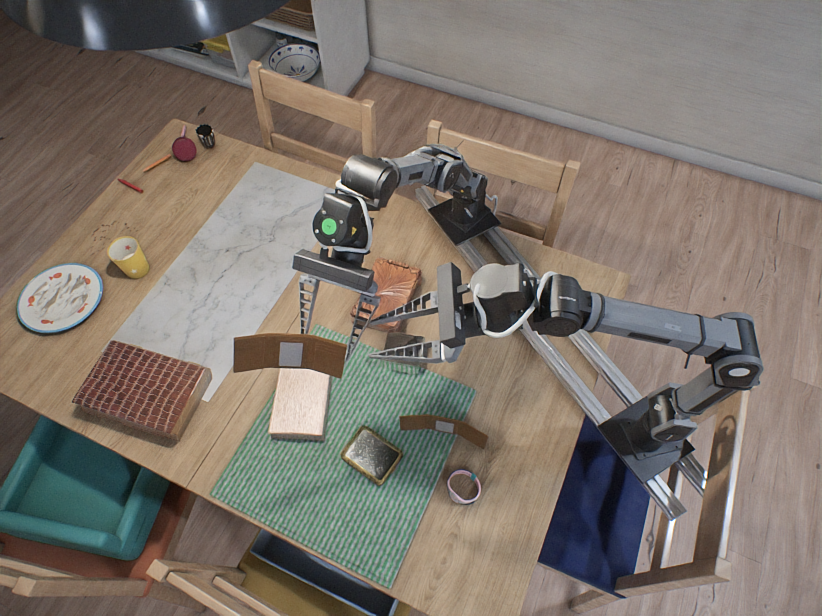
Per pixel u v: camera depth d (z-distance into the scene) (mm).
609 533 1440
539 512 1204
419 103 2940
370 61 3034
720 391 971
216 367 1388
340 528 1193
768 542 1865
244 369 1016
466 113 2895
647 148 2729
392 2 2720
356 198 959
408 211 1618
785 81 2255
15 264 2488
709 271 2388
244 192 1666
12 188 2709
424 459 1261
